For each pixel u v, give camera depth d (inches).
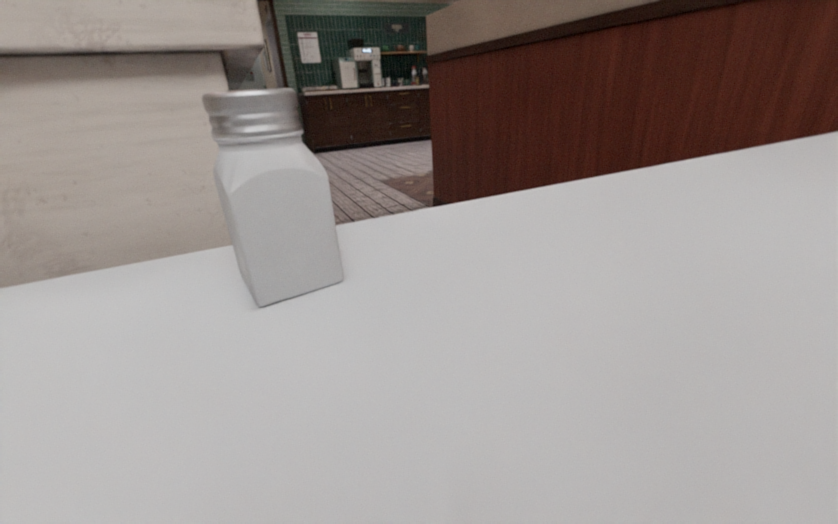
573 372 5.14
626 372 5.08
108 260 11.10
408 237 10.25
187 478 4.02
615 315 6.32
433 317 6.58
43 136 9.59
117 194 10.64
